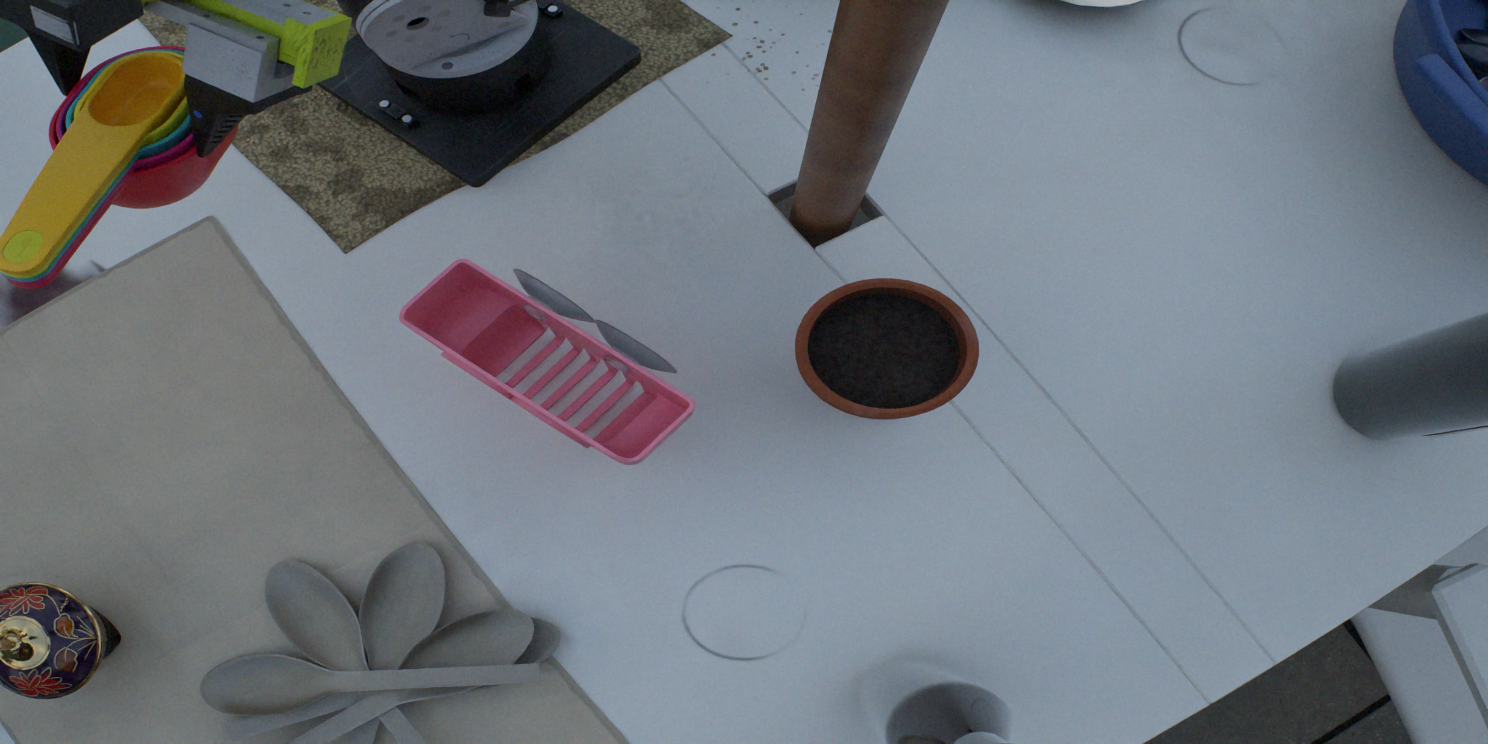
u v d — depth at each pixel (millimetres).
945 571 642
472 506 639
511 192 671
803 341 579
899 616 637
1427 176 697
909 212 678
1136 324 671
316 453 639
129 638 616
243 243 660
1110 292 674
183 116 470
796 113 686
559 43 671
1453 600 715
